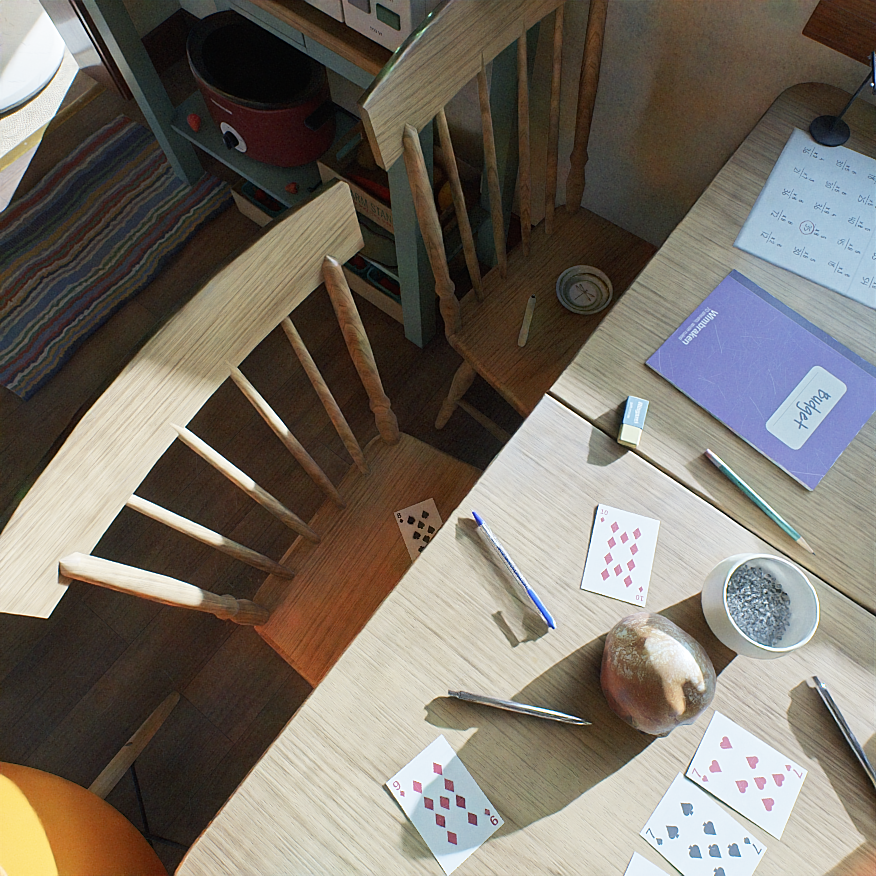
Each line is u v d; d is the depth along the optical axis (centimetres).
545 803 56.6
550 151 100.0
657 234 133.0
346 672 60.4
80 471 52.7
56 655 132.2
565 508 65.9
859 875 54.8
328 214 62.0
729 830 55.9
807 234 77.8
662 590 63.0
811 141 82.8
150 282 163.0
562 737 58.4
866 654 61.0
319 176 150.4
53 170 174.4
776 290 75.0
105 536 140.7
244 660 131.8
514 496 66.3
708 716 59.1
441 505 97.2
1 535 49.2
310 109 137.6
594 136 123.8
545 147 134.2
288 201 147.8
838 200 79.5
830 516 65.6
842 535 65.0
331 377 154.2
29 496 49.9
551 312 109.0
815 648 61.2
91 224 168.8
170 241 166.3
